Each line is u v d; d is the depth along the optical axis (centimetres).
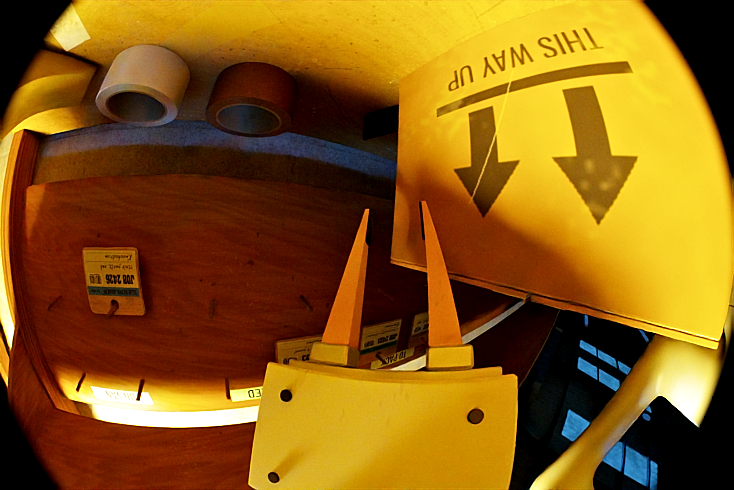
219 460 18.4
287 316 35.3
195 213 25.4
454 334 9.3
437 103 14.4
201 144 27.4
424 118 15.9
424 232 13.8
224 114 19.7
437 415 6.2
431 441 5.6
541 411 262.1
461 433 5.4
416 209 17.3
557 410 251.6
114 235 18.0
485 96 10.6
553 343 325.6
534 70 6.9
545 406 271.9
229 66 14.3
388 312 48.0
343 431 6.8
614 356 381.7
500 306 91.2
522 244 9.8
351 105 24.7
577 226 6.9
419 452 5.5
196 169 27.9
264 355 33.6
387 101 23.0
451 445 5.3
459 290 64.2
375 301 45.4
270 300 33.4
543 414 253.2
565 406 254.1
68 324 11.6
